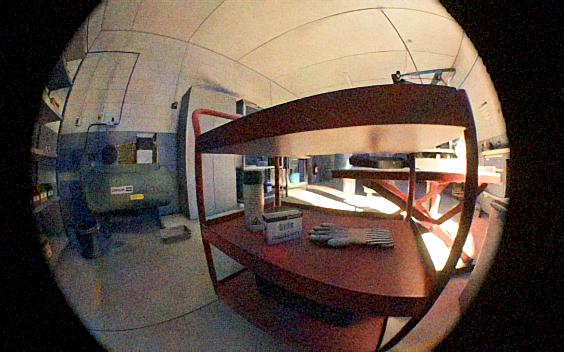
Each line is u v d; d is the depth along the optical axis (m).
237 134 0.306
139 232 1.134
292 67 2.931
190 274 0.731
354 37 1.608
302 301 0.363
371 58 2.049
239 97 2.801
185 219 1.730
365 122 0.153
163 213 1.767
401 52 1.455
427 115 0.097
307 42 2.020
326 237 0.363
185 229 1.365
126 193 1.023
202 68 2.081
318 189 4.044
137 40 0.995
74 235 0.458
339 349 0.175
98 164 1.000
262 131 0.261
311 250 0.344
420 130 0.126
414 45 1.057
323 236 0.369
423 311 0.063
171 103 1.781
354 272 0.229
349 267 0.249
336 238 0.350
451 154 0.440
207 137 0.394
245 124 0.289
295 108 0.216
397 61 1.783
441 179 0.400
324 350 0.187
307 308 0.352
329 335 0.244
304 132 0.214
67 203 0.523
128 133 1.332
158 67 1.473
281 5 1.173
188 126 1.672
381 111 0.138
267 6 1.197
